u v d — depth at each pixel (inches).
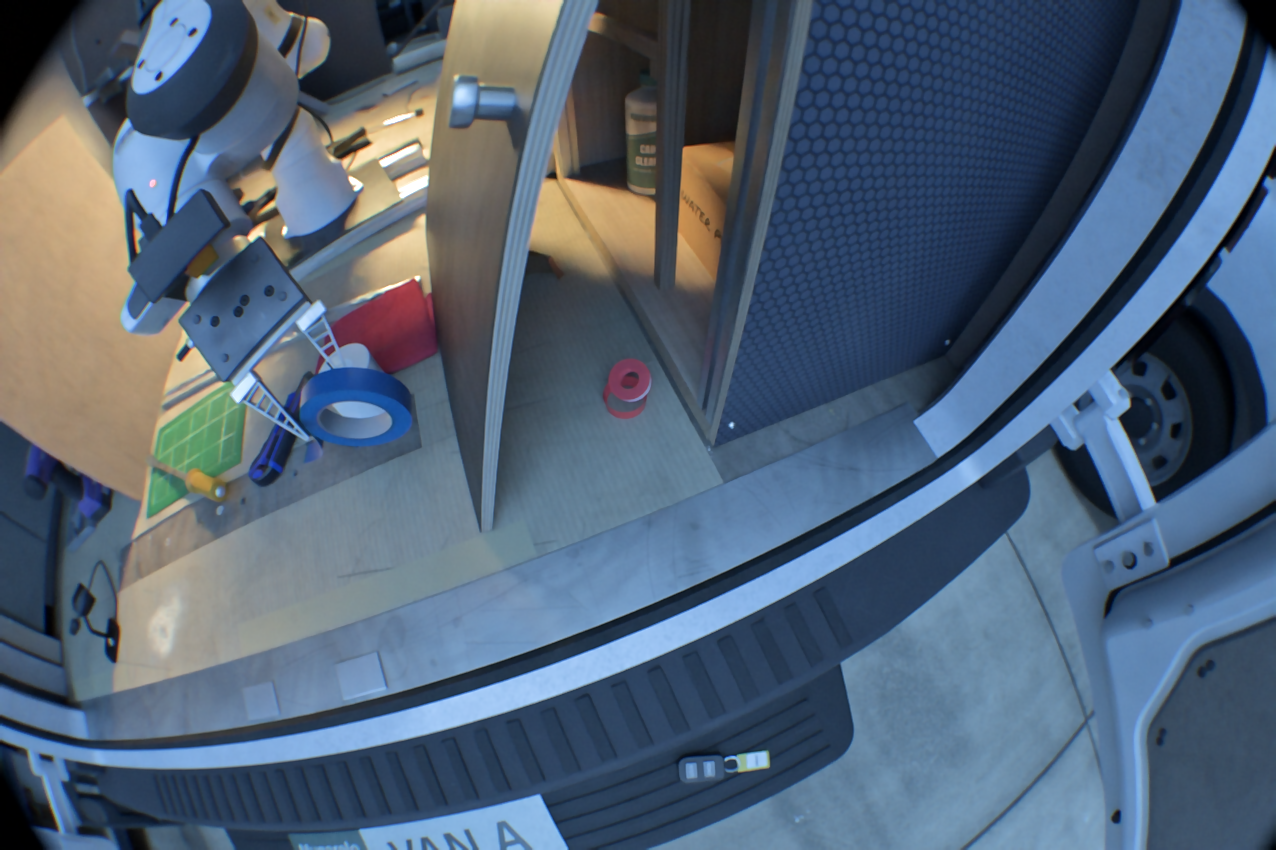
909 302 14.45
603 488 17.51
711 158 18.95
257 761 12.89
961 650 36.09
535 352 20.54
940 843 26.63
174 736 10.20
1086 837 22.14
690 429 18.77
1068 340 11.08
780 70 6.06
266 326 9.18
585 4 3.95
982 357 15.41
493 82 6.96
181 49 2.57
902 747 32.11
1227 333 16.42
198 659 12.55
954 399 17.76
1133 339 9.96
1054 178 10.41
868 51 5.49
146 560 14.39
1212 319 17.92
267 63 5.49
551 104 5.17
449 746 14.98
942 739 32.05
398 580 15.48
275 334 9.85
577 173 26.01
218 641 13.21
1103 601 14.45
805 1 4.59
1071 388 13.52
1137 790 7.70
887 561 19.16
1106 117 7.23
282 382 19.87
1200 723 5.57
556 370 20.06
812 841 28.39
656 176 15.79
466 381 12.86
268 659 13.33
